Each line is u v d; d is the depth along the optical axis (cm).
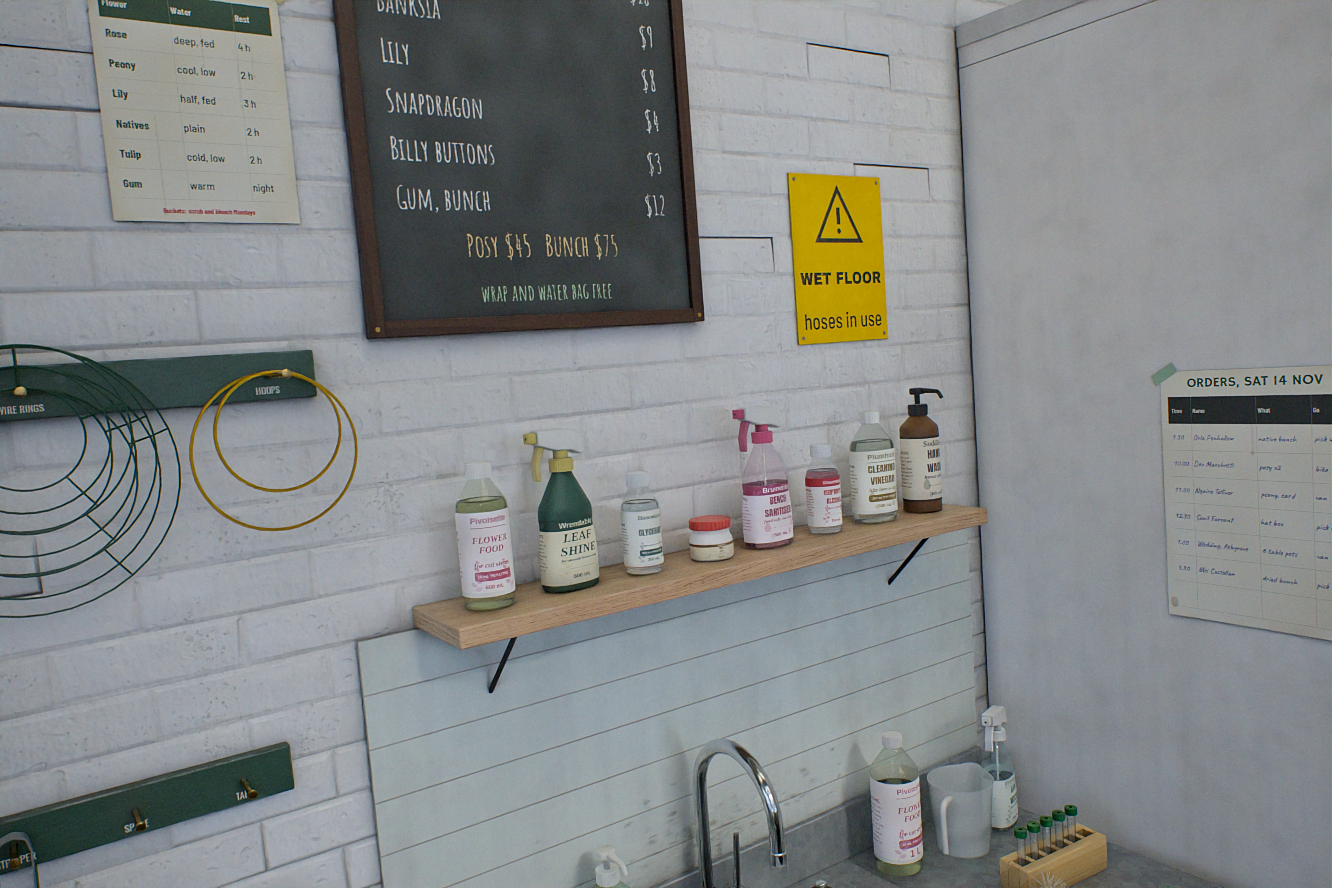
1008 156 189.8
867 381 186.2
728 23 165.3
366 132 131.2
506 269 143.1
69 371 112.4
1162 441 171.0
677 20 157.3
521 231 144.3
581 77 149.0
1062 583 190.5
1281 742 160.2
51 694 114.2
